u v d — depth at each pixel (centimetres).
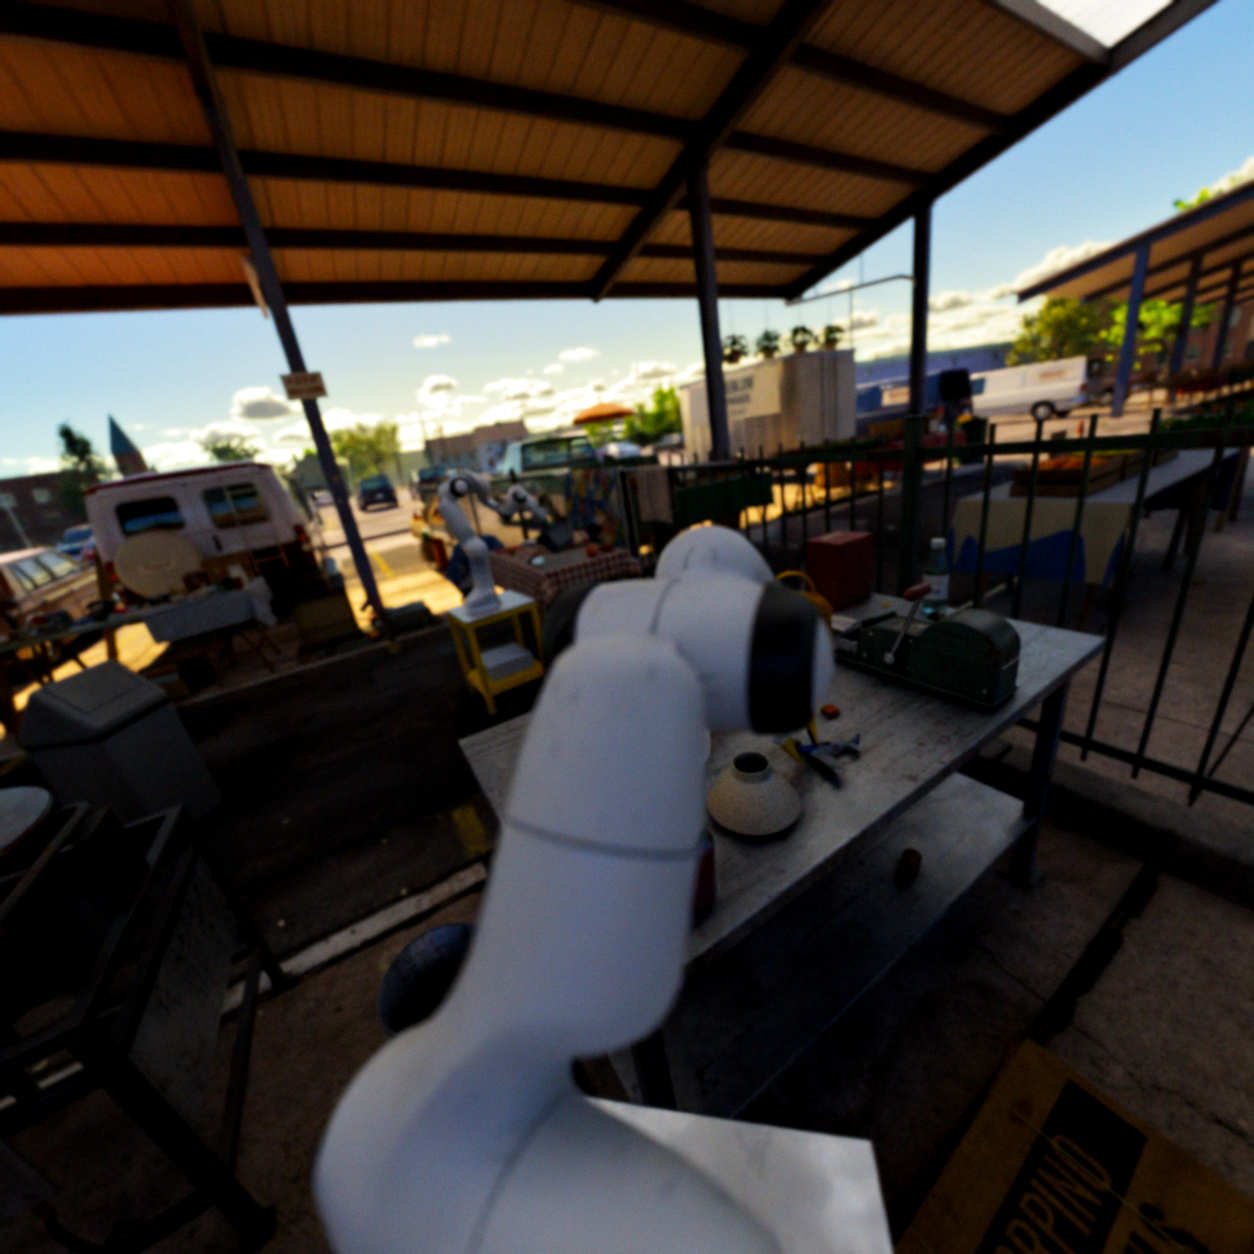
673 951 23.1
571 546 340.6
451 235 657.3
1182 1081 94.4
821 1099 102.0
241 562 428.6
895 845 131.6
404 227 625.0
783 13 461.8
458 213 622.7
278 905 175.4
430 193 577.9
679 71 500.4
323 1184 23.5
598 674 25.1
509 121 509.0
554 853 22.4
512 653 289.7
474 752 110.2
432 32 404.4
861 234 935.8
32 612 551.3
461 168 553.5
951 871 121.4
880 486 186.6
